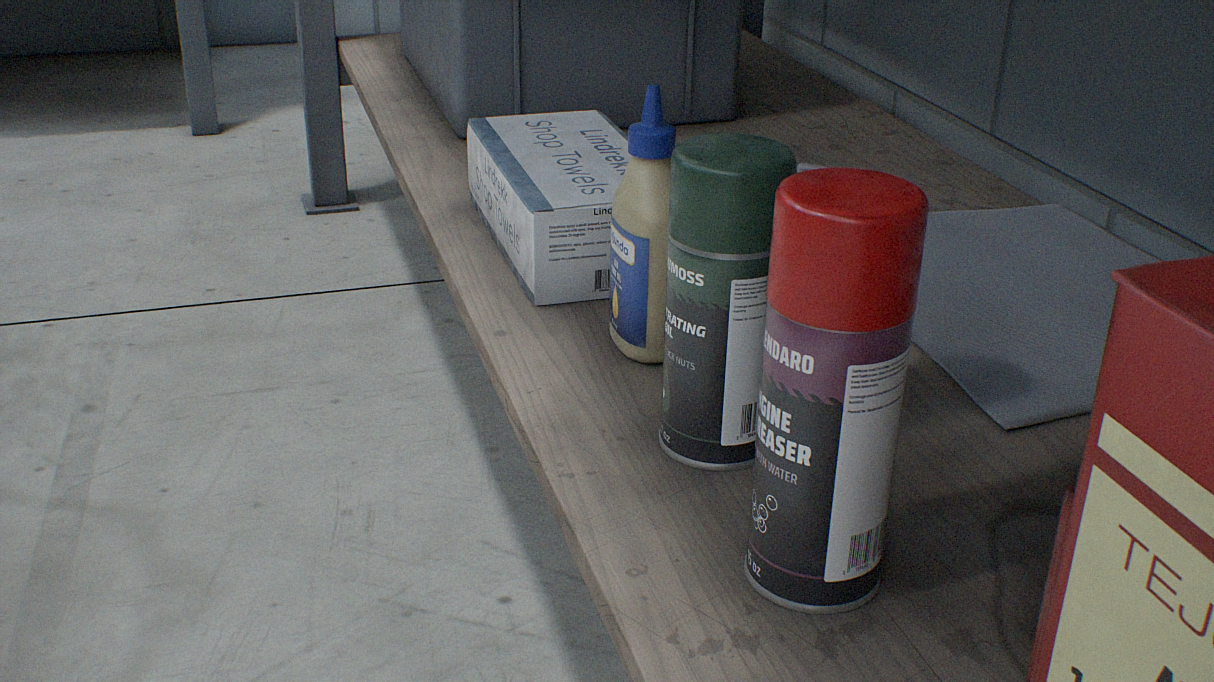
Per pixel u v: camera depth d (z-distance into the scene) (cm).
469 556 100.7
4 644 90.5
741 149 66.3
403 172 115.8
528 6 120.3
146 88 220.9
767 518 59.4
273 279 148.5
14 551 100.4
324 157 165.9
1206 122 103.8
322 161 166.0
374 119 131.6
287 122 204.3
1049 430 75.8
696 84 128.6
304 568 99.0
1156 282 36.3
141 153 189.1
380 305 142.6
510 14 120.1
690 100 128.8
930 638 58.6
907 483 70.3
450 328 137.6
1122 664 38.2
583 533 65.6
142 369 128.0
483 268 96.3
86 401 122.0
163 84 223.4
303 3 156.9
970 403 78.6
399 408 121.8
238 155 189.0
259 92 219.8
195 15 189.4
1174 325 34.5
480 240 101.4
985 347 85.0
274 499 107.5
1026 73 126.2
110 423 118.4
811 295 53.4
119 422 118.6
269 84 224.5
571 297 90.7
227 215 166.8
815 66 170.6
